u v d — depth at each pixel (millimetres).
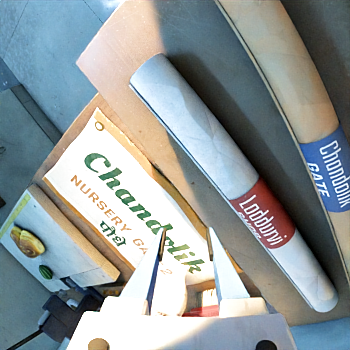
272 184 301
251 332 64
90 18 1090
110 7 1029
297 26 198
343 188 220
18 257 970
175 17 234
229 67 245
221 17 219
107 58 286
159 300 477
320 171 223
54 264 823
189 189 353
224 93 262
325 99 194
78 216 637
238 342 61
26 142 1388
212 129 252
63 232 655
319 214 298
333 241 311
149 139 331
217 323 69
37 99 1510
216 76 255
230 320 69
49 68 1341
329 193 231
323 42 197
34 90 1477
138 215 547
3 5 1187
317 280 307
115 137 449
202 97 274
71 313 802
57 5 1097
